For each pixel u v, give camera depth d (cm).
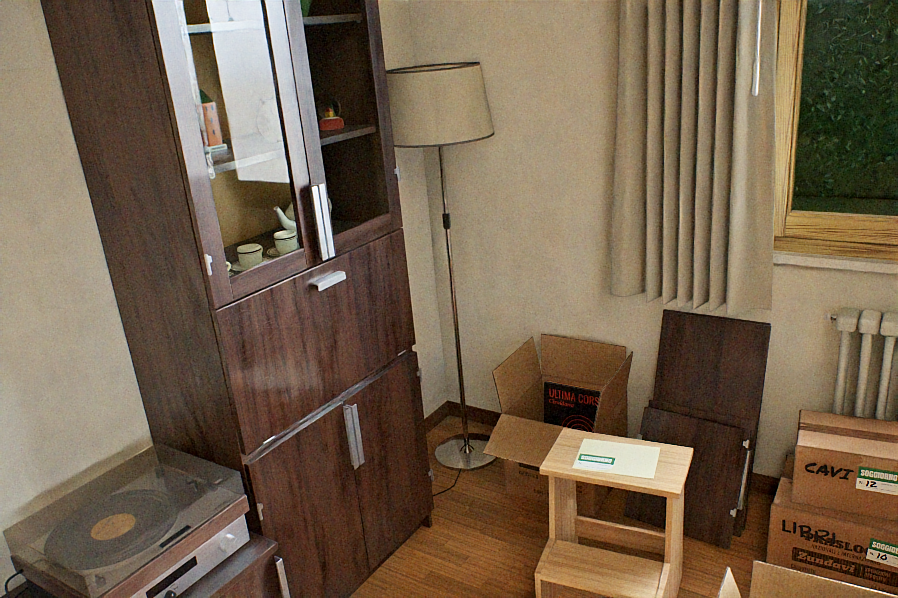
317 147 196.4
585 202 274.5
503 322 313.8
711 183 235.2
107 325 197.9
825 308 240.3
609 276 279.3
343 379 217.1
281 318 193.2
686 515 254.8
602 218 272.9
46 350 184.8
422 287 318.7
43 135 177.7
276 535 201.6
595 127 262.6
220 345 178.6
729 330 255.7
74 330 190.3
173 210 170.5
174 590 173.9
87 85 172.6
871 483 207.5
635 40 229.1
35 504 187.2
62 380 189.3
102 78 168.6
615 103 255.7
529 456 258.1
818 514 214.4
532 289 300.2
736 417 253.3
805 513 216.2
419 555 257.8
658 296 256.5
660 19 224.6
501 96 278.7
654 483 205.3
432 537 266.3
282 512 202.4
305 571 213.4
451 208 308.7
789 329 249.0
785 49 221.1
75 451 194.6
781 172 233.3
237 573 182.2
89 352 194.5
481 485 293.5
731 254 230.6
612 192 267.3
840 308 237.8
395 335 235.8
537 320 304.0
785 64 222.4
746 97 215.5
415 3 285.4
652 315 275.0
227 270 176.4
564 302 294.0
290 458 202.5
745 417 253.3
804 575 134.9
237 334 181.4
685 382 264.2
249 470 190.4
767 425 264.7
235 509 184.3
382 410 234.9
